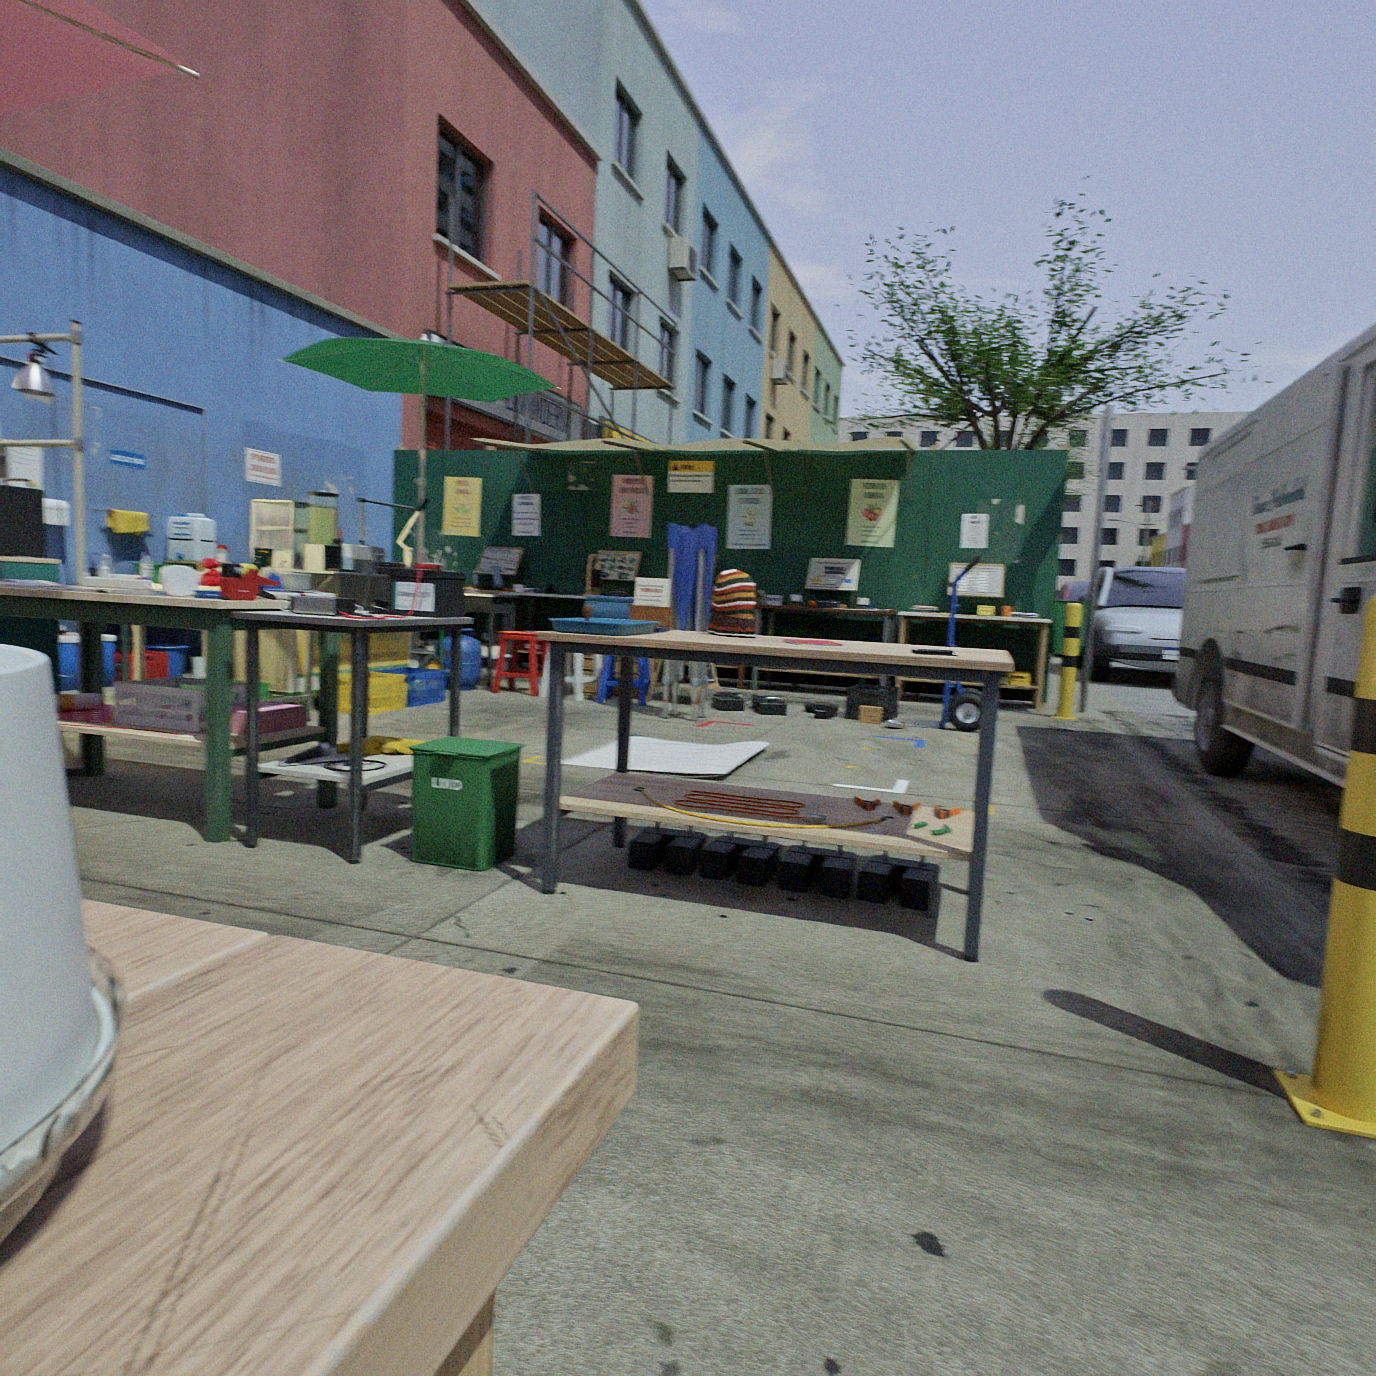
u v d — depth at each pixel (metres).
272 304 8.102
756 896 2.596
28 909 0.140
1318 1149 1.498
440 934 2.209
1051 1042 1.812
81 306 6.452
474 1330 0.215
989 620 8.079
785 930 2.343
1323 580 3.394
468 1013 0.223
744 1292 1.127
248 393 7.915
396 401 9.850
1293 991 2.126
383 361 6.581
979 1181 1.366
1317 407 3.479
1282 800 4.363
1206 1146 1.488
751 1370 1.017
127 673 6.484
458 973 0.246
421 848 2.746
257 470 8.069
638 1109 1.508
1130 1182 1.384
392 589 3.051
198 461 7.473
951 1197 1.326
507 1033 0.214
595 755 4.636
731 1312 1.096
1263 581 3.966
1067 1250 1.231
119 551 6.859
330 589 5.697
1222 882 2.965
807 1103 1.550
